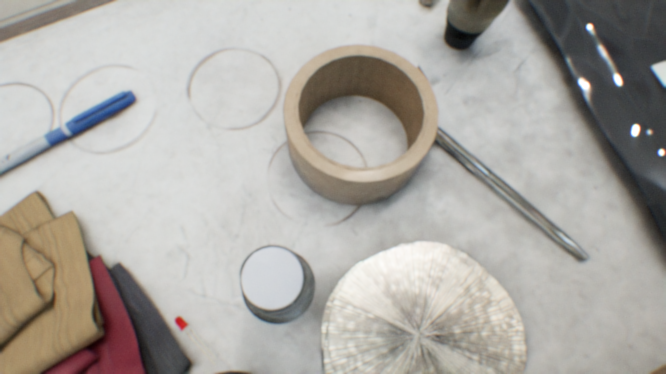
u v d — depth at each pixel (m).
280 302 0.162
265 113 0.301
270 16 0.329
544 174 0.290
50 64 0.311
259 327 0.255
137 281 0.262
